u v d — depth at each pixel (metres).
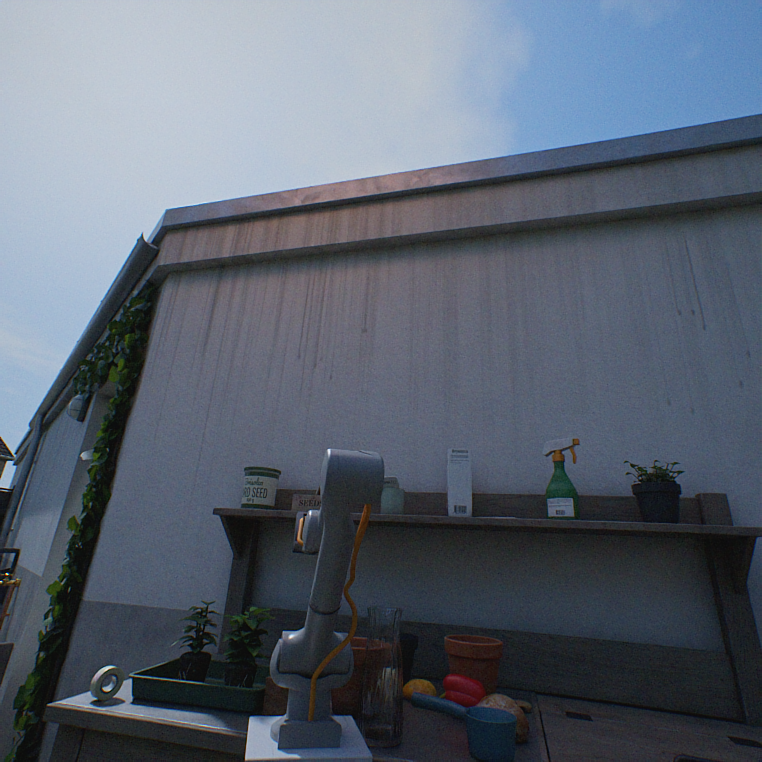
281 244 1.921
